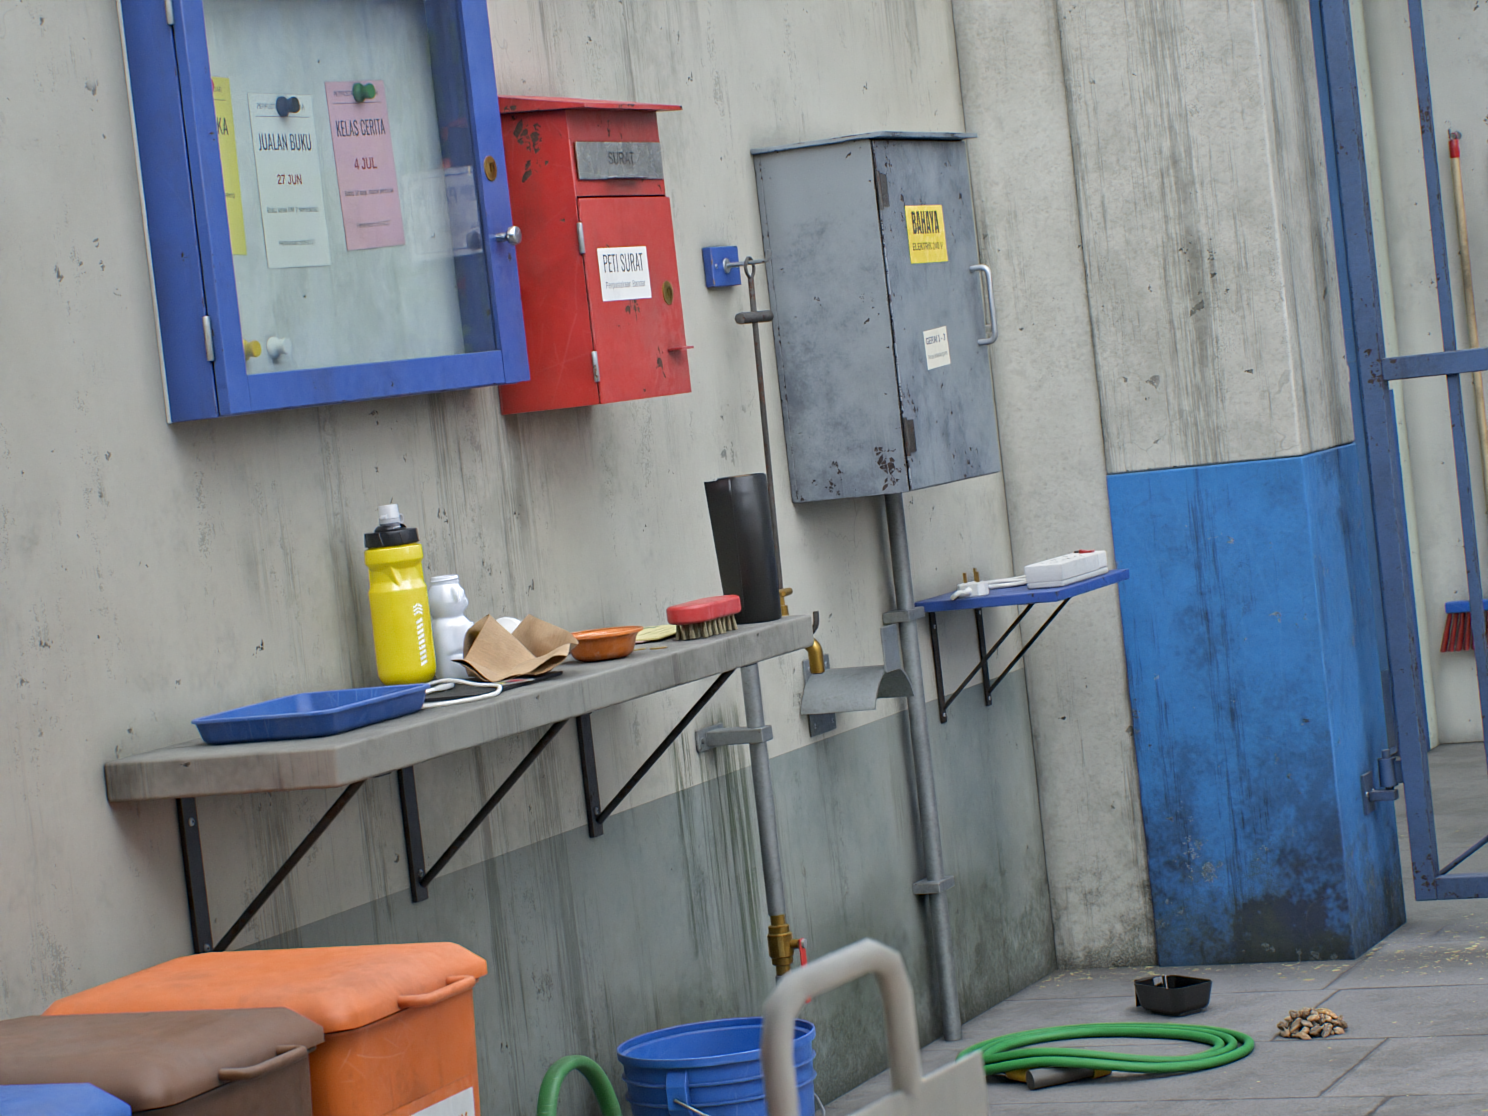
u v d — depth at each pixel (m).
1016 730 6.709
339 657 4.604
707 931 5.485
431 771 4.787
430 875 4.711
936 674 6.374
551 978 5.035
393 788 4.696
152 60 4.261
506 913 4.936
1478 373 9.251
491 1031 4.873
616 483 5.334
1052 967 6.777
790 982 1.357
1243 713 6.593
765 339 5.848
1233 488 6.563
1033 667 6.760
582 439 5.249
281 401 4.362
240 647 4.401
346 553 4.639
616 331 5.025
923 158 5.960
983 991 6.460
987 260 6.725
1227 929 6.642
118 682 4.168
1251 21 6.474
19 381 4.045
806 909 5.812
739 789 5.626
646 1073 4.958
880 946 1.415
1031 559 6.743
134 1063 3.358
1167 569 6.626
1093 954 6.764
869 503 6.176
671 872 5.393
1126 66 6.574
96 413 4.172
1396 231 9.352
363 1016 3.639
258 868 4.398
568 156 4.957
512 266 4.912
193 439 4.346
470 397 4.962
